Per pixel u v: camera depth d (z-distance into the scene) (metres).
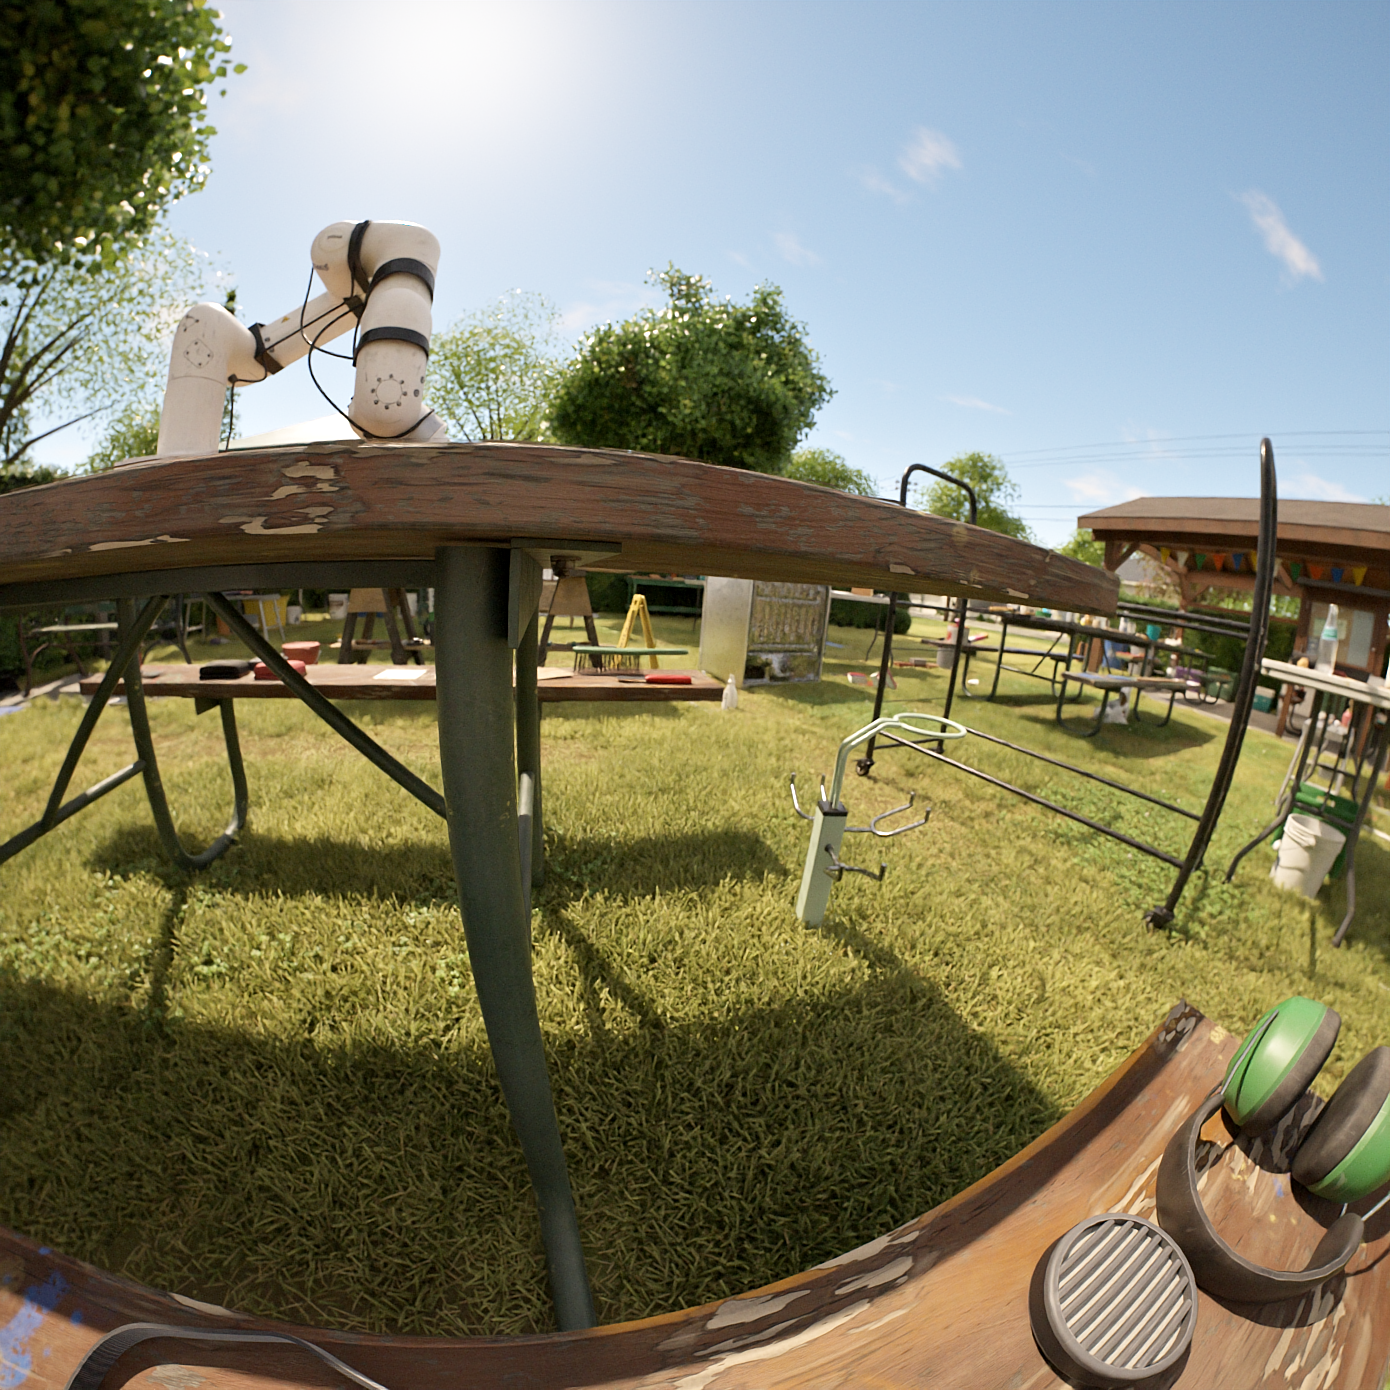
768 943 0.868
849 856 1.201
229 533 0.142
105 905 0.517
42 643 1.763
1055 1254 0.078
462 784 0.228
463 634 0.211
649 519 0.192
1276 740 2.875
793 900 1.010
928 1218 0.124
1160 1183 0.092
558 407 6.850
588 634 3.002
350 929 0.729
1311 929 0.587
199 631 4.071
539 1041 0.296
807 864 0.931
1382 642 1.790
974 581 0.251
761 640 3.236
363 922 0.778
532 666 0.824
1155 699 4.701
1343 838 0.659
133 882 0.594
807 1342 0.076
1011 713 3.042
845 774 1.871
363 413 0.376
